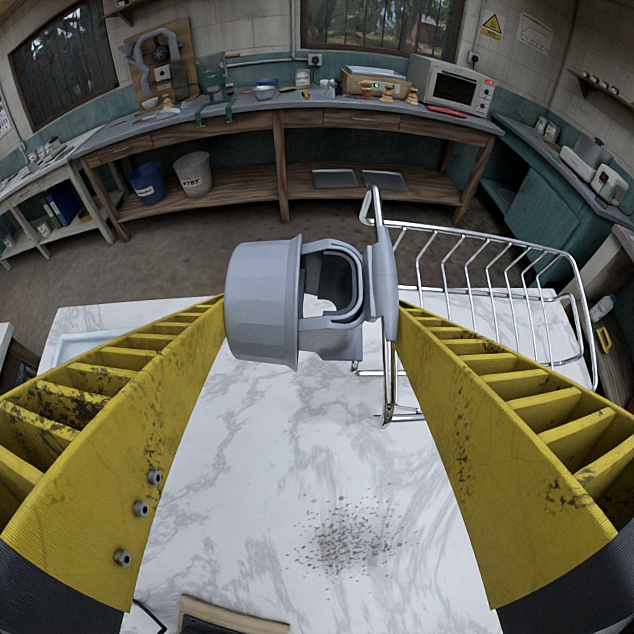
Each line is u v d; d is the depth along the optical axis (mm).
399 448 314
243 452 309
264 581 218
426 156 1909
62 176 1146
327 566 233
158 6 690
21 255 1807
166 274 1588
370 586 215
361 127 1258
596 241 1032
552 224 1199
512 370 58
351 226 1822
